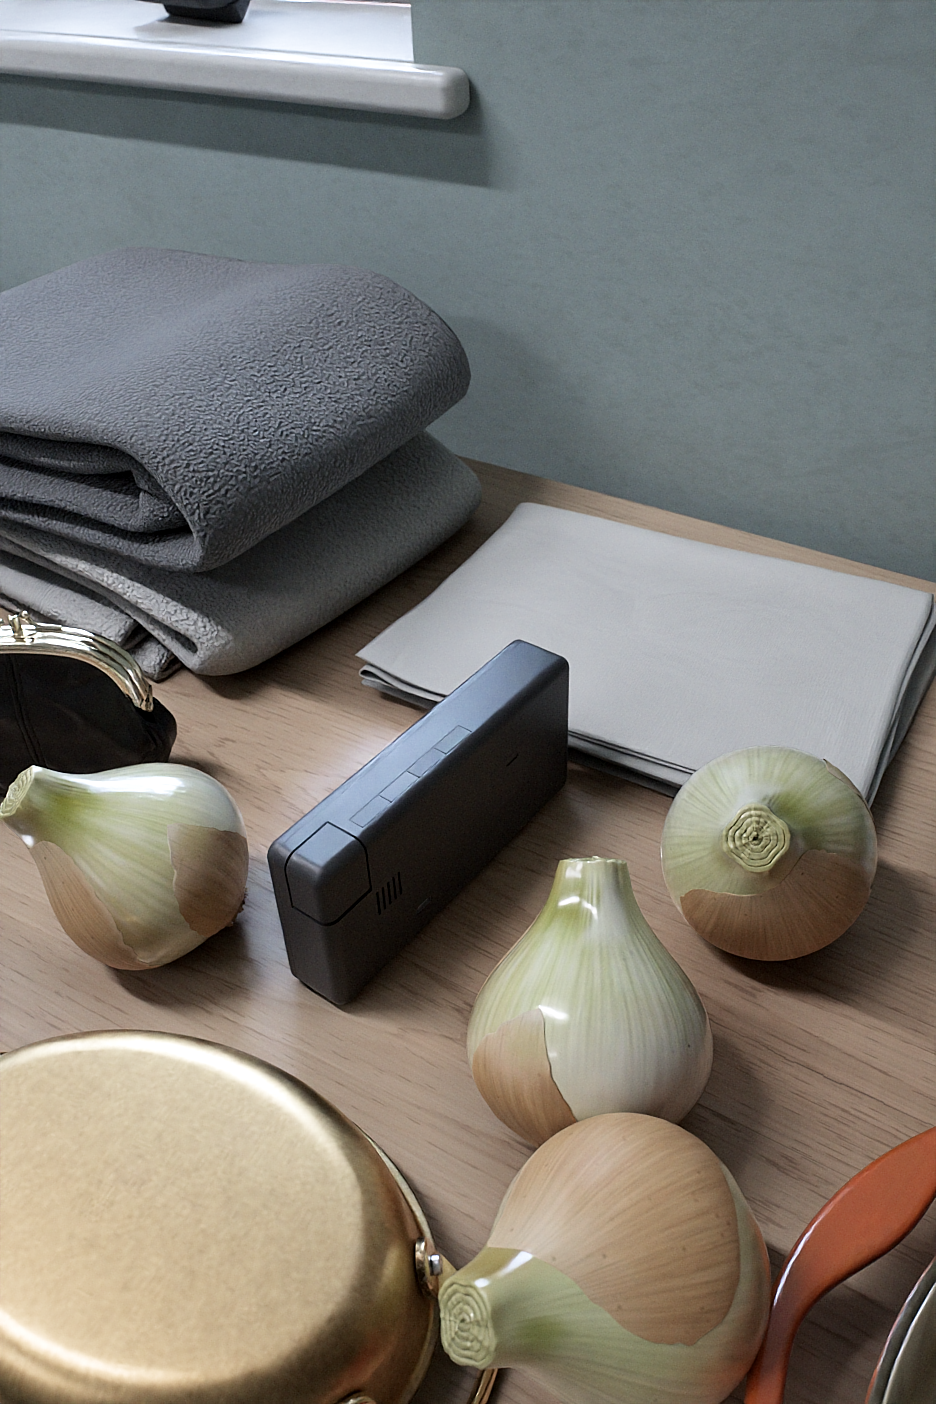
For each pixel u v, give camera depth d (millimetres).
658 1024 350
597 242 664
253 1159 341
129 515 546
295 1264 317
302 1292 311
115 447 523
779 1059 414
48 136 851
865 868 418
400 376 614
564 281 689
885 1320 344
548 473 774
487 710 455
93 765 511
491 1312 277
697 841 419
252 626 579
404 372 617
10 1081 363
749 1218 303
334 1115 356
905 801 512
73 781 422
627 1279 285
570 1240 291
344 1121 356
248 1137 347
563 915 373
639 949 365
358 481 657
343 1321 306
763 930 414
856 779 499
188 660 580
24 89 837
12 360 615
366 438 588
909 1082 405
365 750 552
